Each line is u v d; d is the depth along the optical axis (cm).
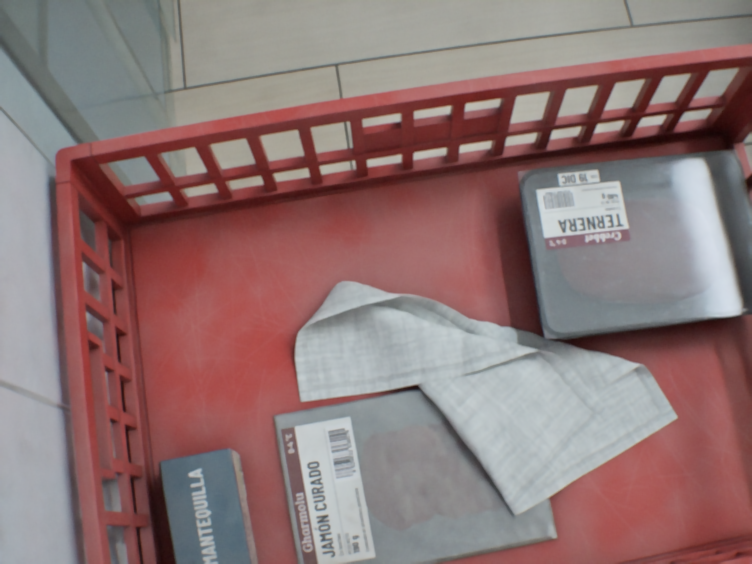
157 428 80.4
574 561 76.5
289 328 82.4
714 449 78.6
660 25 126.9
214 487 75.0
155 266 84.3
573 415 79.5
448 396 78.1
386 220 84.8
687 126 85.0
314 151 77.4
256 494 78.7
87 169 72.4
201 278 83.8
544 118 78.9
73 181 70.5
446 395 78.2
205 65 126.9
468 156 84.7
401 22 127.8
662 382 80.2
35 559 57.0
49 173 72.4
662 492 77.8
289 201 85.5
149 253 84.6
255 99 125.3
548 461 77.4
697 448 78.6
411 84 125.3
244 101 125.3
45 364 65.4
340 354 81.6
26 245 65.0
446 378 79.0
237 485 75.4
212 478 75.2
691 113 123.2
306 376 81.1
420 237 84.3
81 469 63.9
